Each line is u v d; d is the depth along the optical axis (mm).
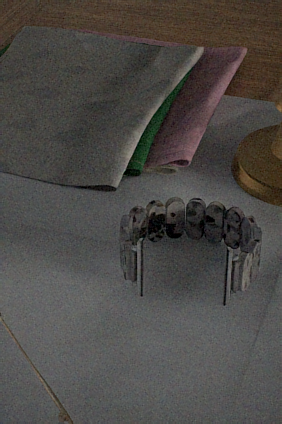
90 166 563
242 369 427
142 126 573
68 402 412
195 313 462
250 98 655
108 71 657
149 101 591
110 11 796
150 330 452
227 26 764
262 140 574
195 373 426
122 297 473
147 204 500
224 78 637
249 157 560
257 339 444
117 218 532
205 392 416
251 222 481
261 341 443
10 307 468
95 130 588
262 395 413
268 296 471
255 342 443
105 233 520
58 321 458
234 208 492
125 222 482
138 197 550
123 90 630
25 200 550
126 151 559
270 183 538
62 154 576
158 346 442
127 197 550
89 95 626
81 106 613
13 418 404
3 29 768
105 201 547
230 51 683
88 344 444
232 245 502
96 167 560
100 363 433
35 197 552
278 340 443
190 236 512
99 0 818
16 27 771
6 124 601
